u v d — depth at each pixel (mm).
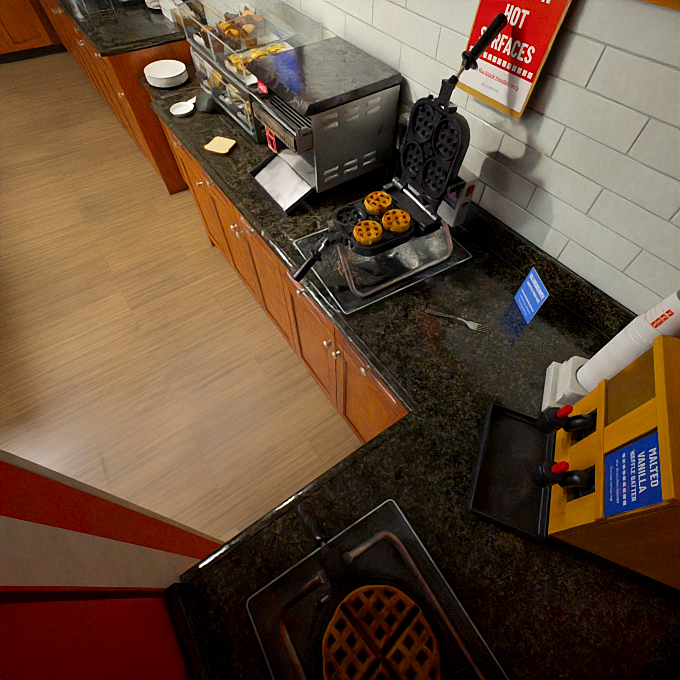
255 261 1768
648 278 931
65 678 381
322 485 856
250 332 2201
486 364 1030
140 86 2355
